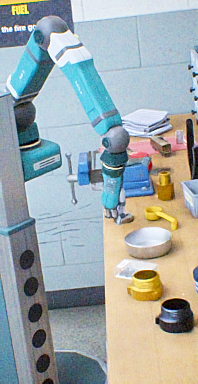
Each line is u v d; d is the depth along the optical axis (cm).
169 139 309.9
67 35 219.6
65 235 369.7
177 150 296.0
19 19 336.1
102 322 365.4
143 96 347.9
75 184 361.4
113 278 200.9
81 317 372.1
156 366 160.8
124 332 175.0
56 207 365.1
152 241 218.7
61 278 377.1
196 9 335.6
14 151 234.2
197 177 246.2
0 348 257.9
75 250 372.3
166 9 335.3
